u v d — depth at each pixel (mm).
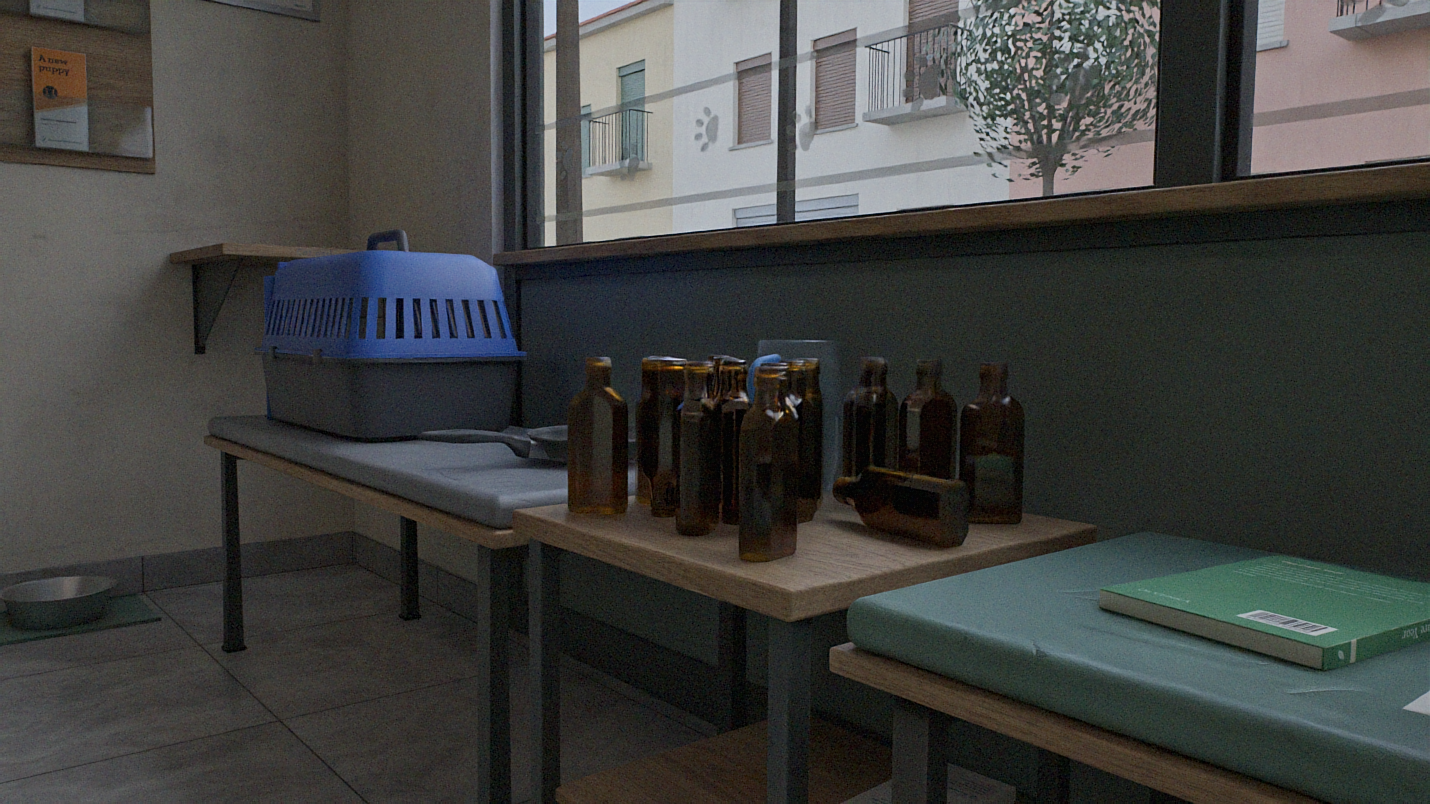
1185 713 544
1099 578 791
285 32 2605
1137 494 1120
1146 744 570
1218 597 683
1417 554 921
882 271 1383
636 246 1702
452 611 2332
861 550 905
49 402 2338
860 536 965
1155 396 1100
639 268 1787
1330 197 905
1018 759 1251
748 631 1625
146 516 2477
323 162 2685
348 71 2697
